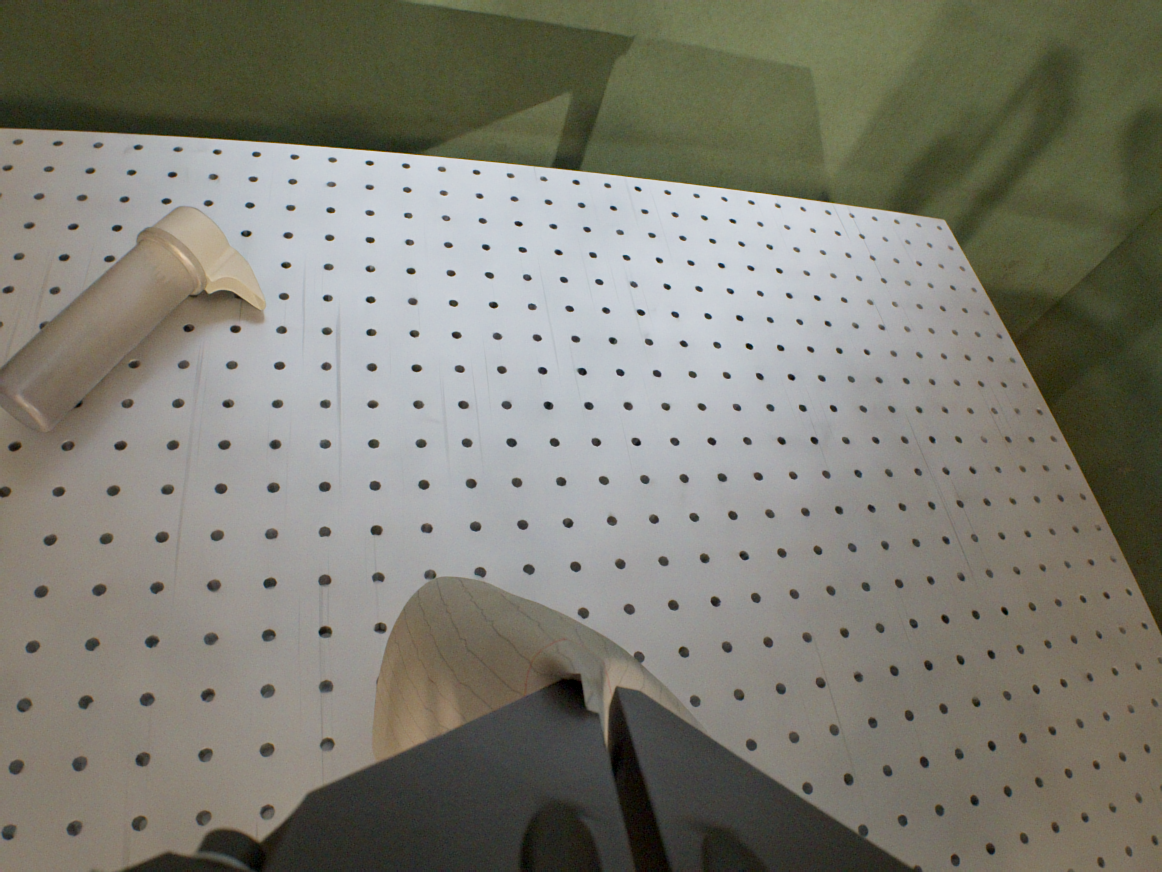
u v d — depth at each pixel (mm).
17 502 327
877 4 940
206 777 293
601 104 1008
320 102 920
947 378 555
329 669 330
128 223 426
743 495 444
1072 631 460
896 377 539
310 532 361
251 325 413
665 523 419
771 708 378
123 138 459
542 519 400
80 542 326
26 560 315
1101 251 1536
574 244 518
